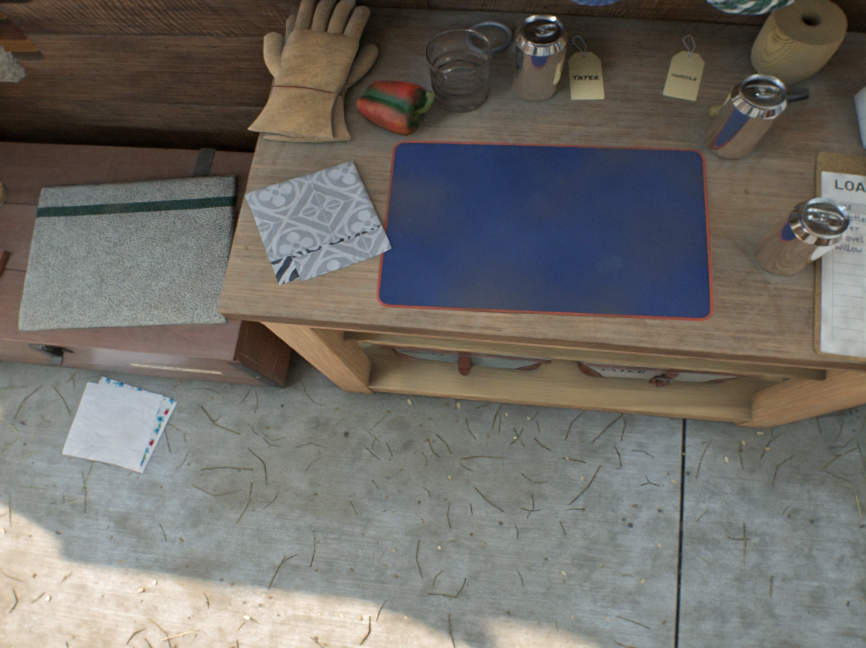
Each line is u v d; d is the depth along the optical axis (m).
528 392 1.528
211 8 1.070
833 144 0.911
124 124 1.473
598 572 1.499
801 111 0.930
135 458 1.634
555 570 1.506
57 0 1.077
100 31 1.151
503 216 0.905
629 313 0.853
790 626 1.438
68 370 1.722
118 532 1.589
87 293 1.303
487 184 0.921
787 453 1.551
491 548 1.529
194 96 1.335
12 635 1.529
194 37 1.148
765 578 1.472
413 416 1.632
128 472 1.631
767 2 0.709
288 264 0.903
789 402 1.300
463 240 0.897
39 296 1.305
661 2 0.960
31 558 1.581
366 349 1.582
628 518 1.530
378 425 1.630
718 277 0.863
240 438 1.641
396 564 1.530
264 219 0.925
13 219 1.378
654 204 0.897
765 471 1.542
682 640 1.445
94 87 1.332
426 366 1.560
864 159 0.898
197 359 1.332
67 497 1.621
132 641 1.511
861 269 0.850
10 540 1.597
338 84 0.945
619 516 1.533
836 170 0.896
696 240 0.878
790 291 0.851
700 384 1.509
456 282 0.880
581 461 1.574
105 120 1.462
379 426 1.630
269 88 1.284
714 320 0.846
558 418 1.609
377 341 1.235
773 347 0.831
